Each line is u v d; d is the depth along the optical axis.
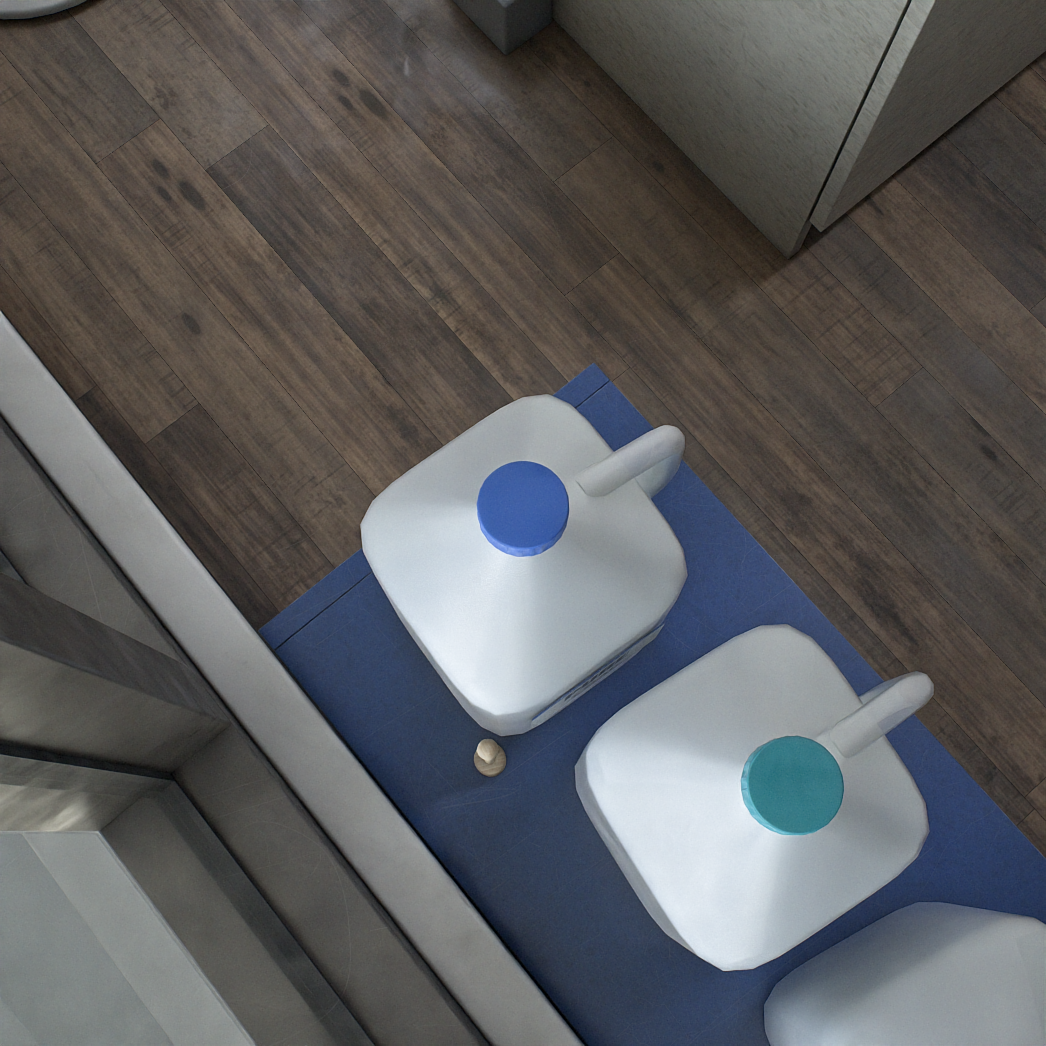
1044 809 1.228
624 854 0.679
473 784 0.814
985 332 1.350
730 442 1.321
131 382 1.339
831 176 1.193
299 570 1.288
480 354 1.346
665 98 1.354
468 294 1.363
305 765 0.776
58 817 0.653
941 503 1.304
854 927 0.792
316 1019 0.716
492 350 1.347
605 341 1.349
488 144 1.407
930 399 1.332
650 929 0.792
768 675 0.637
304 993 0.713
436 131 1.411
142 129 1.413
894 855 0.630
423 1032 0.714
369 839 0.765
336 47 1.442
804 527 1.298
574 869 0.801
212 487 1.310
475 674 0.655
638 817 0.634
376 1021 0.715
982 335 1.350
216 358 1.345
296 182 1.396
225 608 0.800
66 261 1.373
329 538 1.296
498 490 0.597
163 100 1.421
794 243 1.335
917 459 1.316
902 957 0.665
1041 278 1.366
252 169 1.400
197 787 0.747
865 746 0.623
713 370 1.340
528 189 1.393
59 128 1.413
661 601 0.672
